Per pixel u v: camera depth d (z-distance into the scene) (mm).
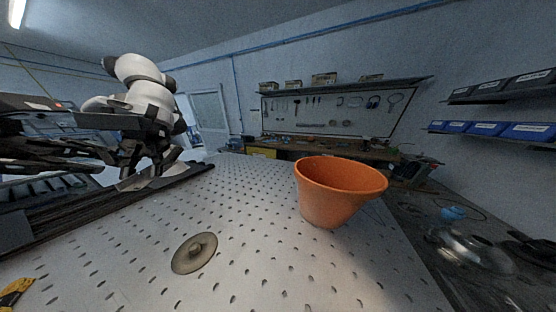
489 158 629
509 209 528
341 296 246
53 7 1248
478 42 819
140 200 523
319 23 1321
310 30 1377
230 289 255
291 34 1460
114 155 234
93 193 522
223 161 982
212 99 2435
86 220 407
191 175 720
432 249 416
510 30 669
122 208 477
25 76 2120
